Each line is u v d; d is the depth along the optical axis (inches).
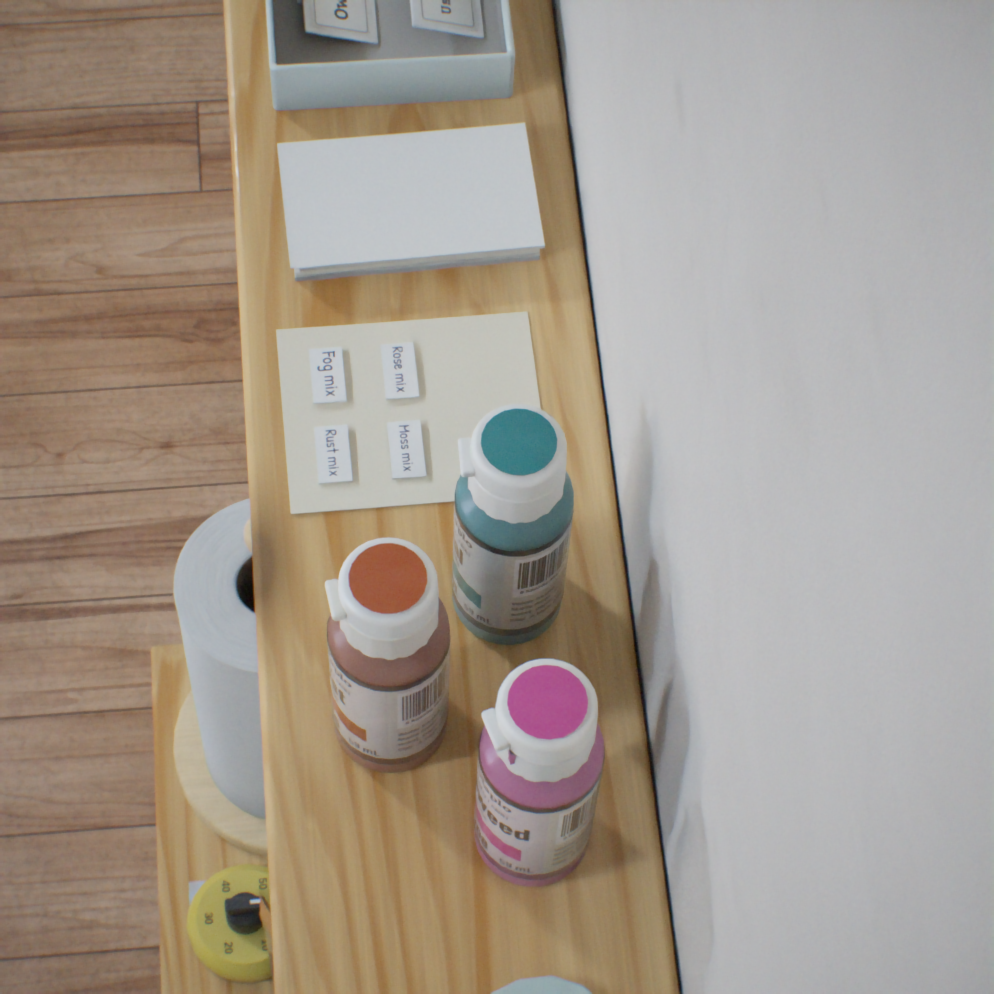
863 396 17.31
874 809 17.86
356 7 35.05
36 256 100.45
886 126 16.10
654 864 29.61
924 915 16.53
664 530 27.91
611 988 28.88
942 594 15.46
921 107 15.17
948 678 15.45
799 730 20.56
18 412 97.07
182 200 101.97
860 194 16.98
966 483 14.71
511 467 27.52
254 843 61.36
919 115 15.23
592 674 30.73
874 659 17.53
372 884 29.37
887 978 17.81
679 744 27.86
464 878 29.44
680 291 25.50
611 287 31.29
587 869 29.55
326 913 29.18
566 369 32.76
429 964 28.94
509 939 29.12
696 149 23.86
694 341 24.80
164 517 95.15
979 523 14.47
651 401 28.27
